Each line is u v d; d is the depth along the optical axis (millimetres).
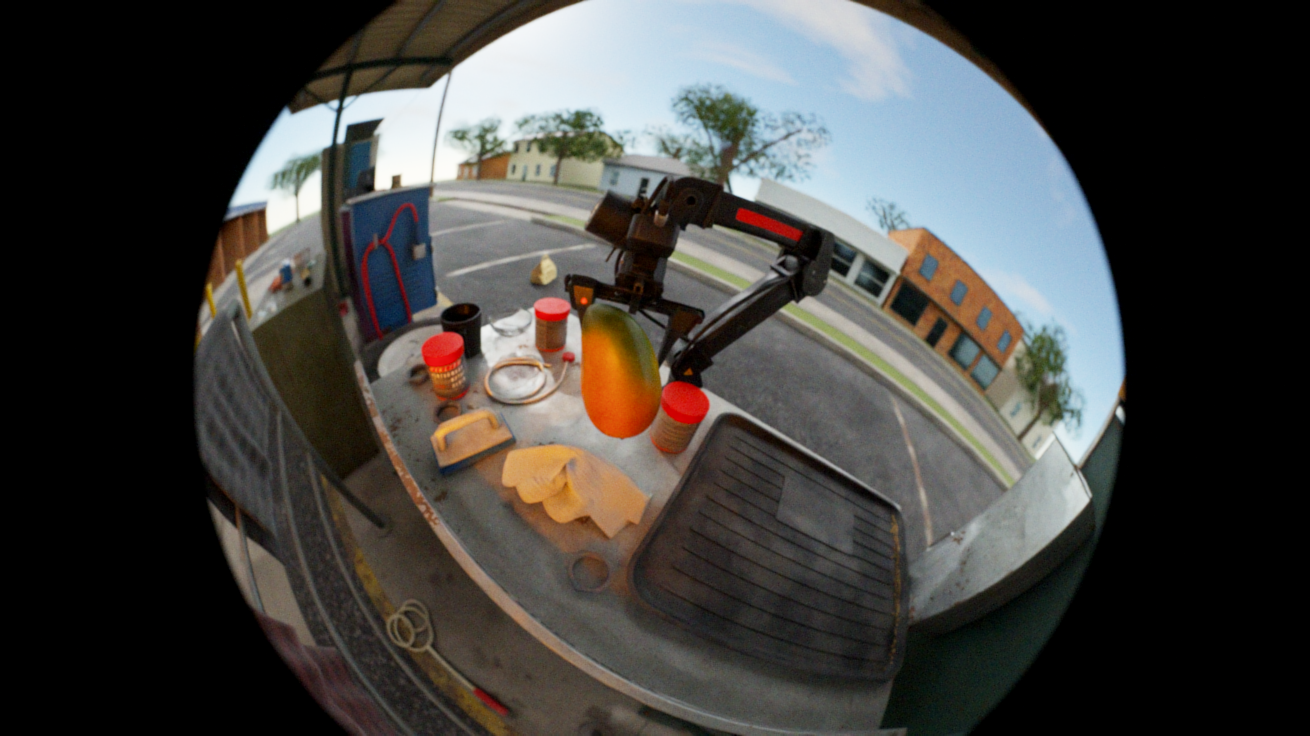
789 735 97
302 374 410
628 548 311
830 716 129
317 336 443
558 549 284
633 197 291
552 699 458
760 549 341
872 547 362
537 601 228
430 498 266
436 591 603
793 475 468
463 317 482
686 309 292
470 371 457
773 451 505
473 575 184
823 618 259
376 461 839
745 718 148
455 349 356
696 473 423
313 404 483
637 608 253
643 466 415
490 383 451
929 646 198
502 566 244
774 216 316
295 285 351
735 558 324
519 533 283
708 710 158
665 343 299
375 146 994
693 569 302
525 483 299
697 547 328
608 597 256
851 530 388
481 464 334
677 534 337
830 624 250
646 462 422
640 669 194
